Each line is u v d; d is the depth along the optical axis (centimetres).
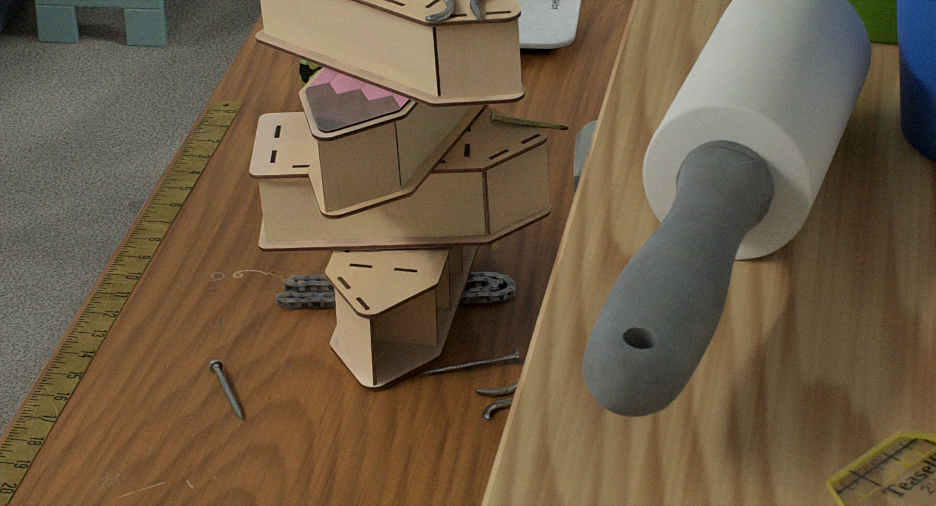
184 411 151.0
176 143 382.6
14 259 351.2
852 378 67.9
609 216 76.3
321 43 150.4
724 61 74.3
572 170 178.2
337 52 149.9
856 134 80.9
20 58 411.7
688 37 87.9
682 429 65.8
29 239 356.3
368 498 142.6
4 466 145.9
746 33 75.9
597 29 199.8
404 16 143.3
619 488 63.4
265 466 145.6
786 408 66.6
